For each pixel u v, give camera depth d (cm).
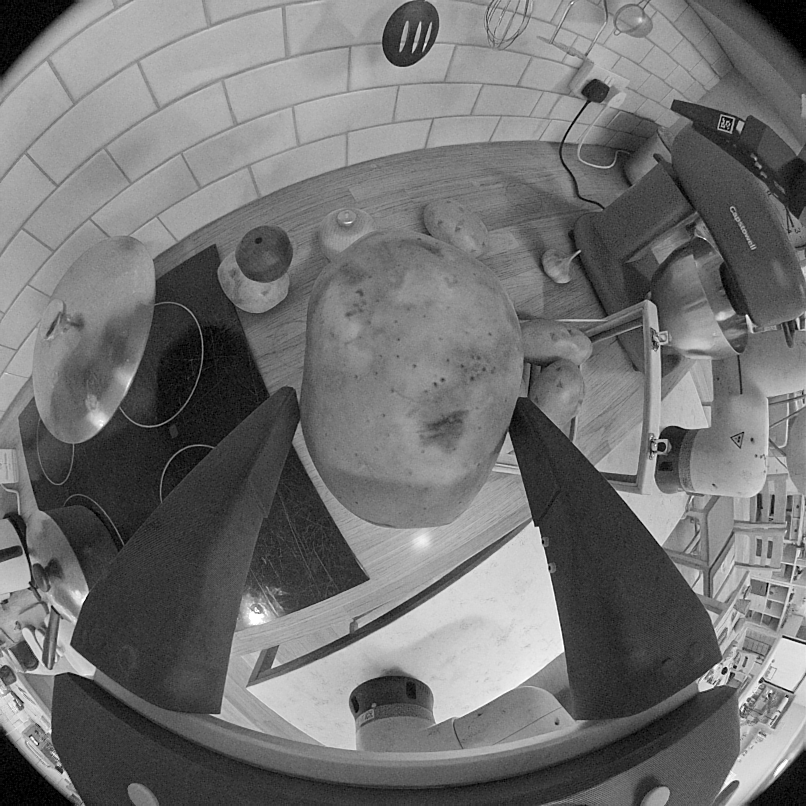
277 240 22.0
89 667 18.3
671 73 20.9
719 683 68.5
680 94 27.4
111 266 17.7
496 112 37.4
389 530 36.2
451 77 27.3
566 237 45.8
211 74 13.6
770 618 127.6
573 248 45.7
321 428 8.6
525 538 45.1
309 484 34.7
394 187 41.4
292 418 9.7
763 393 29.5
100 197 17.6
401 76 25.3
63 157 8.7
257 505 7.1
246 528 6.4
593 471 7.2
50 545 17.0
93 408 17.0
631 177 50.5
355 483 8.6
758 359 29.0
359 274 7.9
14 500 22.4
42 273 17.3
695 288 27.9
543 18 15.1
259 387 34.9
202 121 19.1
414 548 36.4
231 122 21.8
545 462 7.6
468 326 7.8
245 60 14.2
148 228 28.2
